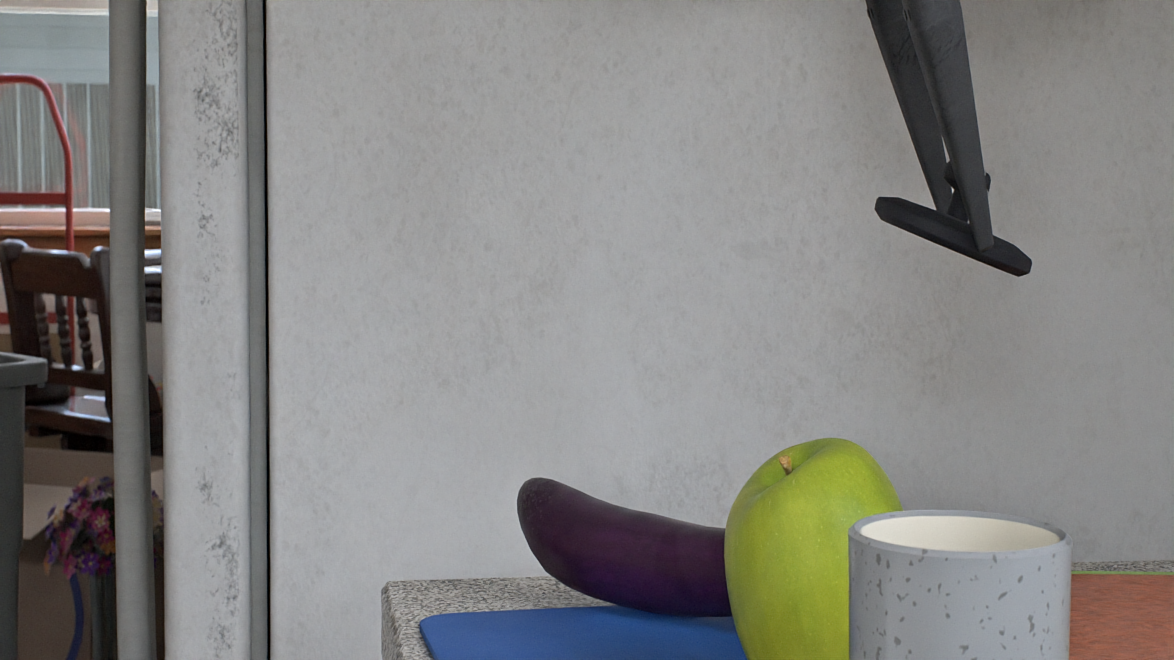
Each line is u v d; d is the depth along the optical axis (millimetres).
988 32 1415
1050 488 1442
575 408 1387
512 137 1369
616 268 1385
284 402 1357
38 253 5883
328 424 1362
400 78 1356
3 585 2776
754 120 1394
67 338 5886
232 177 1344
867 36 1402
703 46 1385
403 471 1372
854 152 1406
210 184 1341
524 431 1383
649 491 1398
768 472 994
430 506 1376
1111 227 1437
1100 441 1445
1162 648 1068
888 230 1413
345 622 1372
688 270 1393
